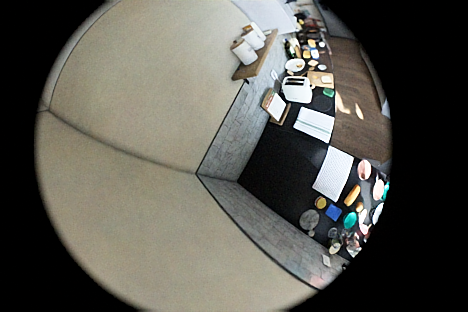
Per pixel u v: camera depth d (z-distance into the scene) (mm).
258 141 937
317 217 339
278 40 689
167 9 207
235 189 749
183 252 155
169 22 270
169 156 556
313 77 577
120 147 394
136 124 412
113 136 359
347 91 609
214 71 522
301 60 685
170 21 268
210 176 760
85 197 101
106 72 235
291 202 534
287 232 359
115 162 300
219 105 618
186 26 325
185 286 68
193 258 148
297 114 700
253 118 809
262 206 629
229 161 816
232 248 216
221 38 449
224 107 641
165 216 241
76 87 146
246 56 446
